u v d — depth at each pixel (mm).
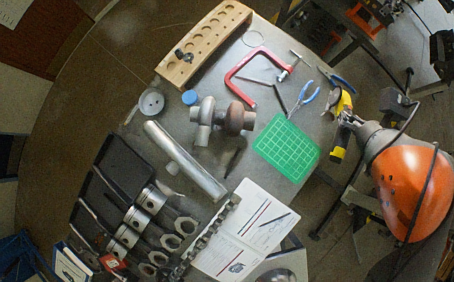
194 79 655
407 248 161
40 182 1478
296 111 640
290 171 646
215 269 629
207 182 562
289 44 659
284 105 639
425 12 1556
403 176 151
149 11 1520
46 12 790
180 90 618
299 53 658
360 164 1393
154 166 648
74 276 546
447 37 509
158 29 1514
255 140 648
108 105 1497
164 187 647
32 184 1476
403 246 121
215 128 651
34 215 1465
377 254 1464
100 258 608
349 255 1467
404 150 172
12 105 993
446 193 94
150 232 643
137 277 631
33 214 1466
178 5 1520
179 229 606
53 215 1469
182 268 566
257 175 648
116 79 1502
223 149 650
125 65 1505
